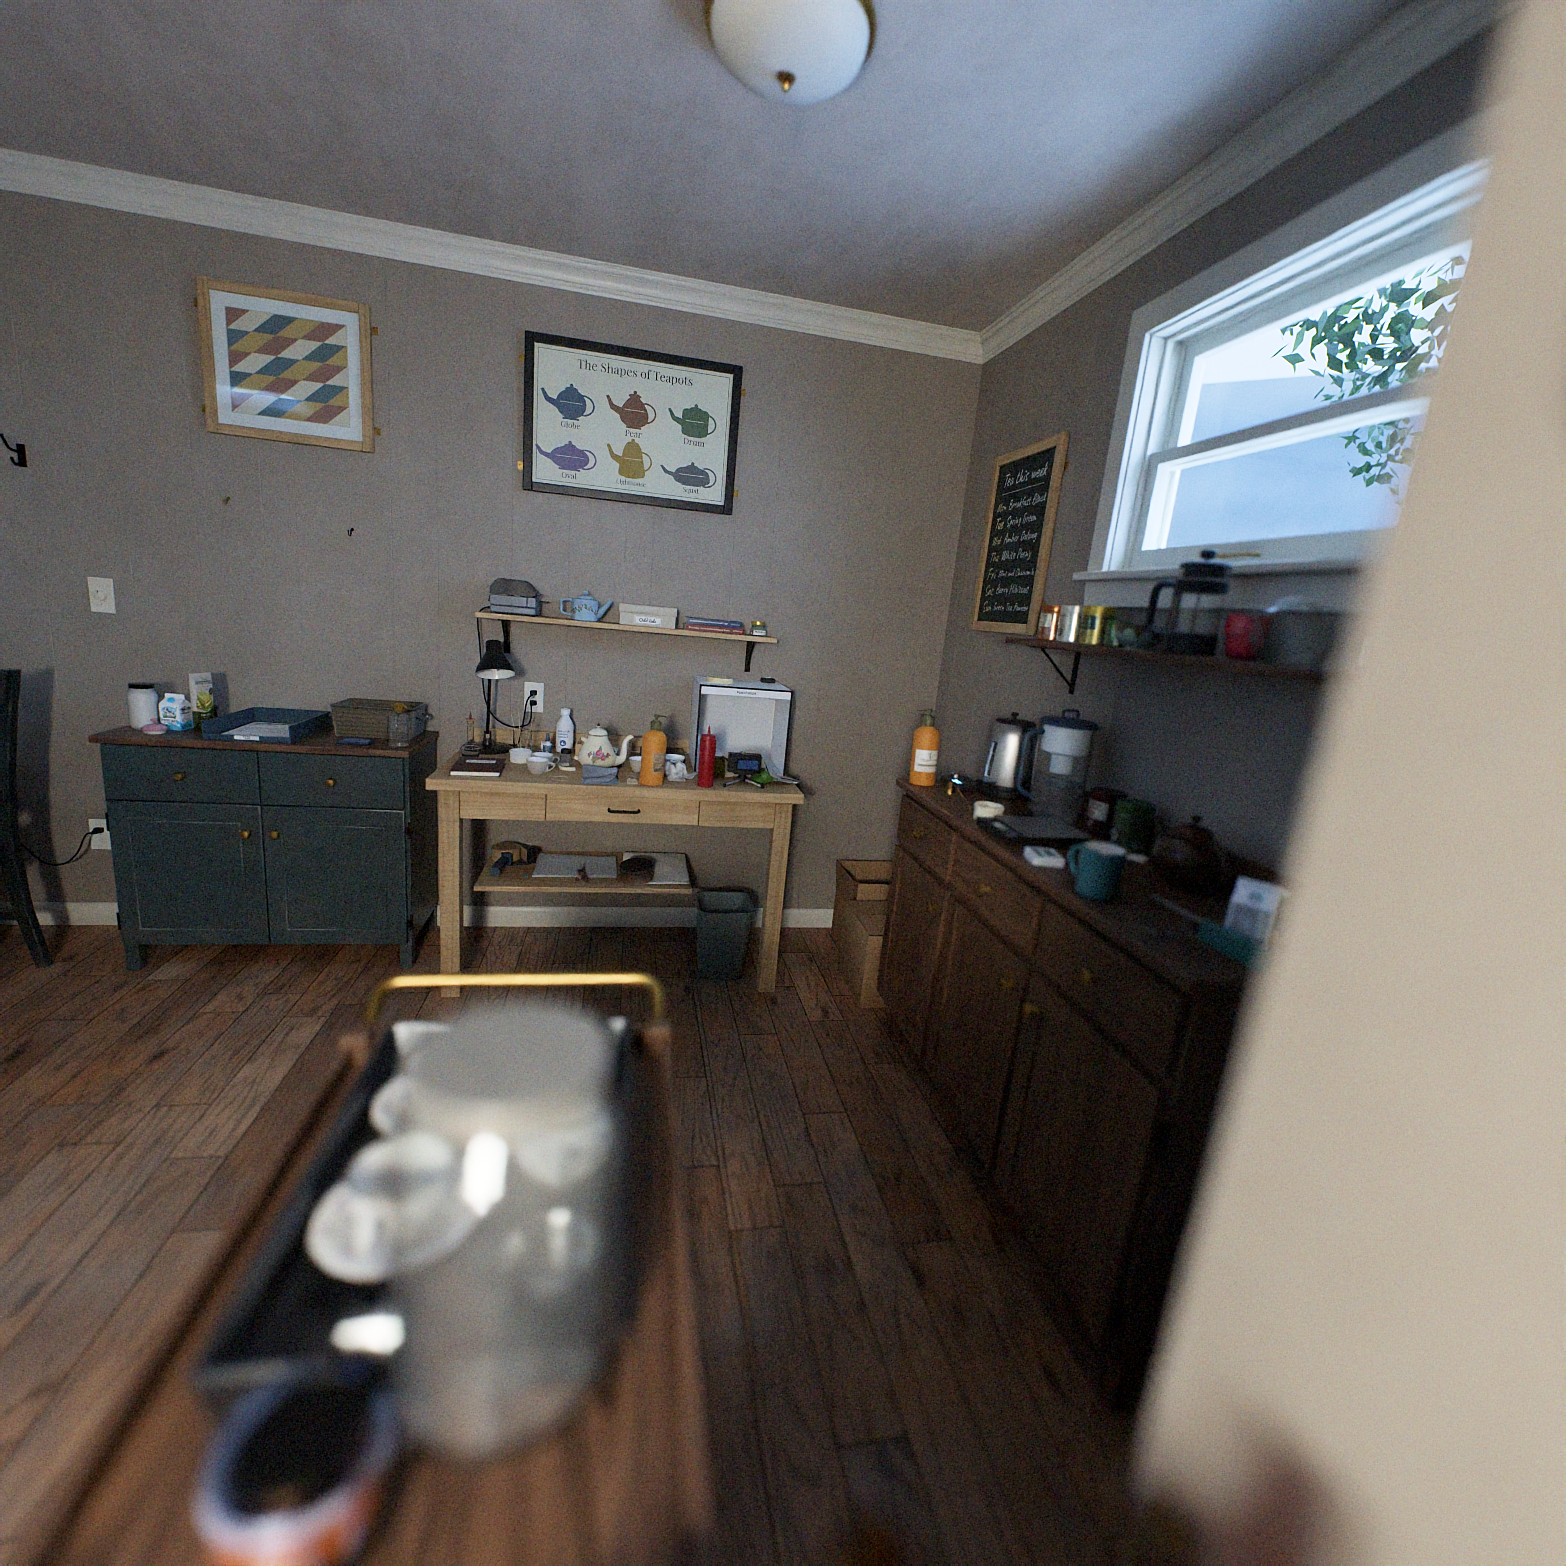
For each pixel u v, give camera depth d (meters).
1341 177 1.406
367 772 2.411
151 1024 2.167
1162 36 1.357
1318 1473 0.298
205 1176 1.654
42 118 1.964
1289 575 1.460
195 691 2.373
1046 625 2.122
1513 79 0.253
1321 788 0.311
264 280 2.367
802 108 1.643
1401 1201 0.272
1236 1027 1.154
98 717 2.563
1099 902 1.388
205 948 2.616
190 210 2.279
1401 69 1.291
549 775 2.431
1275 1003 0.328
